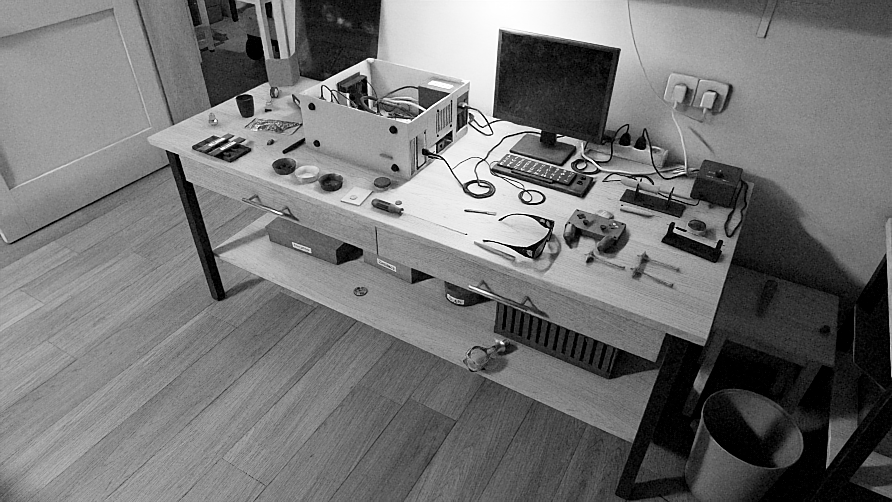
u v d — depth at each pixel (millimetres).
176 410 1970
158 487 1751
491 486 1768
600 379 1819
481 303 2085
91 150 2869
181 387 2046
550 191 1707
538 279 1399
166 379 2073
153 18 3098
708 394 2053
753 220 1844
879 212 1649
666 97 1762
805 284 1869
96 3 2651
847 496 1757
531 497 1742
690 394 1918
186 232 2769
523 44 1729
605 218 1567
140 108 3020
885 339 1571
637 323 1368
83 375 2083
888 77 1474
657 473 1809
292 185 1715
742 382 2097
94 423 1925
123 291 2436
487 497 1740
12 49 2437
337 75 1914
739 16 1567
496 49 1976
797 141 1658
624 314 1324
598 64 1648
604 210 1632
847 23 1457
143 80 2968
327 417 1956
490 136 1980
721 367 2152
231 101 2177
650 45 1720
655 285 1382
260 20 3415
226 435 1896
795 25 1514
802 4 1483
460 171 1792
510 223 1576
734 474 1573
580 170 1806
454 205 1642
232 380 2074
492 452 1859
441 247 1509
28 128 2591
